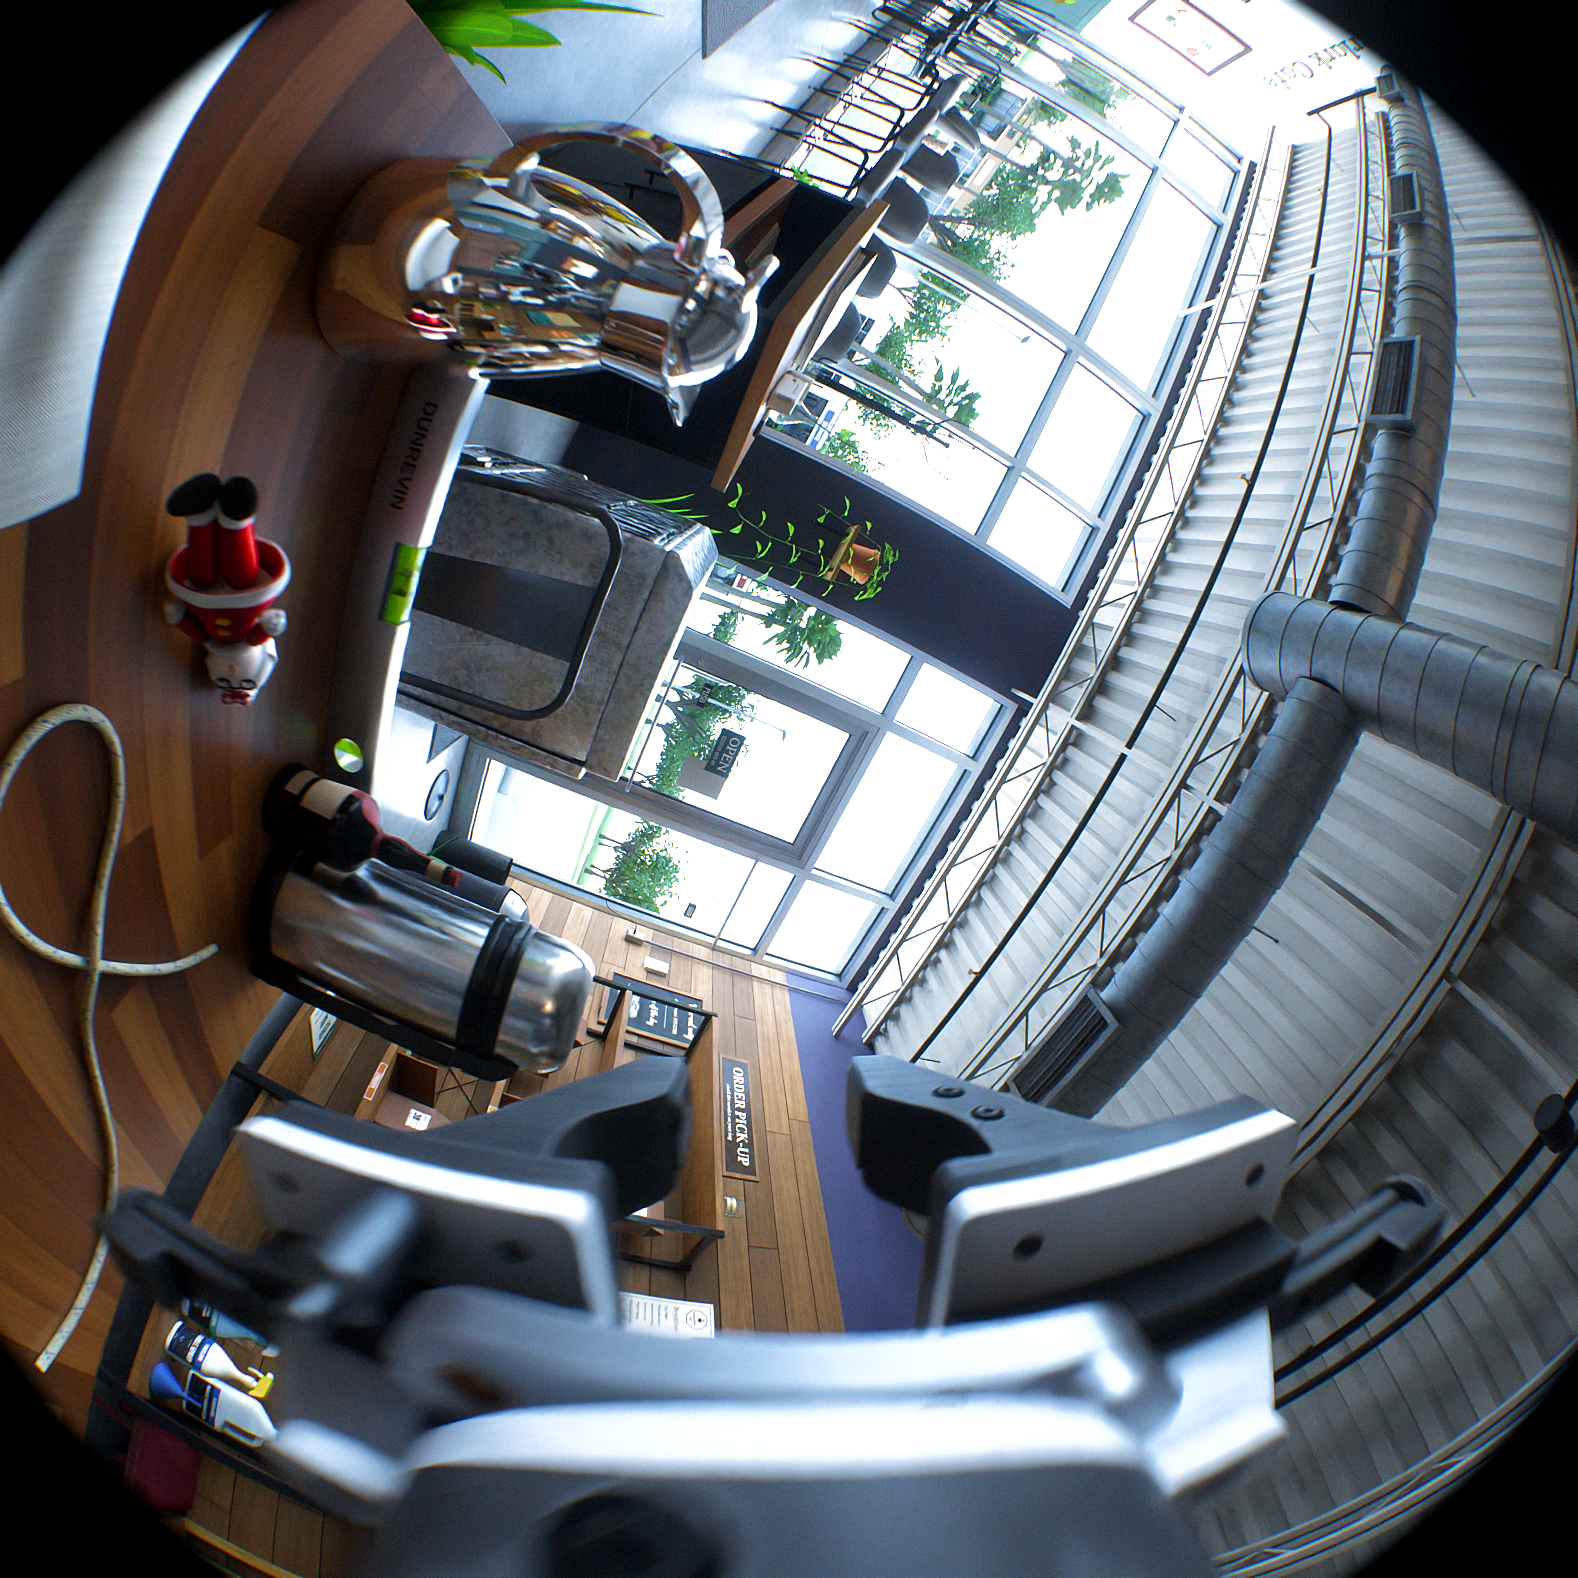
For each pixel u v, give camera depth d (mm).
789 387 1132
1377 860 1195
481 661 1263
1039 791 3052
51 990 111
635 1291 1626
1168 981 1341
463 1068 388
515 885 3470
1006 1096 87
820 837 3647
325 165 80
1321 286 1387
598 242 162
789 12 752
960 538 2882
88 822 139
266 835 327
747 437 1174
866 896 3847
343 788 348
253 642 201
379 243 127
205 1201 724
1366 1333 544
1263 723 1813
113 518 103
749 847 3620
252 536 164
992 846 3195
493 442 1712
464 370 206
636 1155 86
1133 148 1760
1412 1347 383
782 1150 2588
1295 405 1713
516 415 1755
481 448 1539
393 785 2219
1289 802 1157
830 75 1563
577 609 842
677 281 179
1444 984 839
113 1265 103
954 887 3495
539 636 849
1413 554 874
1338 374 1227
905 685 3311
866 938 4047
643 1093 92
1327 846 1417
